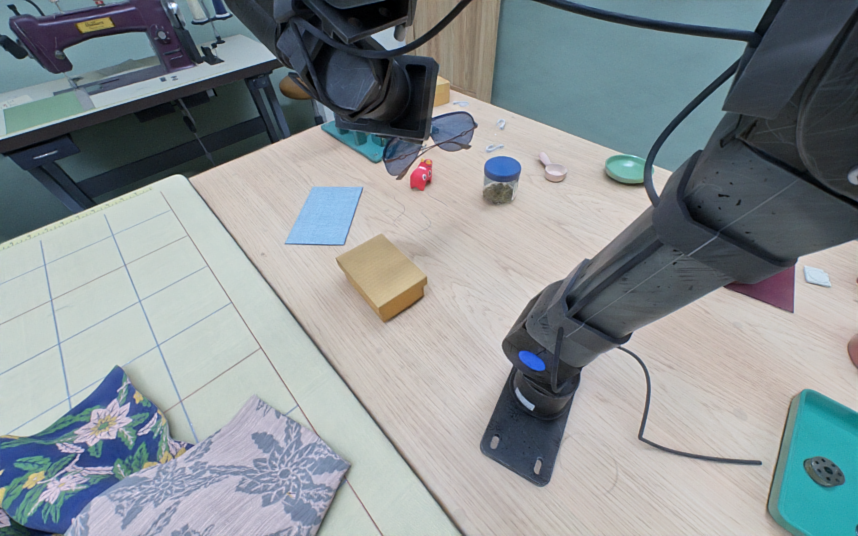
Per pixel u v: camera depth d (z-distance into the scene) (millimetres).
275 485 315
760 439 358
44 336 463
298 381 404
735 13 1394
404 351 445
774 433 361
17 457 322
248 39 1795
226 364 423
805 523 308
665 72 1670
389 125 335
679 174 167
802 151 103
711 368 411
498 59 2310
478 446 366
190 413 385
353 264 486
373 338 460
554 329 248
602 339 230
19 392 411
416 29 2529
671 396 391
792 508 316
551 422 369
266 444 355
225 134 1958
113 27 1341
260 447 352
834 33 85
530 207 626
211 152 2163
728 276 152
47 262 560
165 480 303
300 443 355
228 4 250
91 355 440
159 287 512
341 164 754
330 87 238
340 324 477
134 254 563
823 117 96
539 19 1974
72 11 1270
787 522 295
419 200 655
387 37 3004
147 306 489
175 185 694
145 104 1346
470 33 2218
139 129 1860
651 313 196
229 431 364
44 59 1267
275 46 245
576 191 651
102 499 283
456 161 740
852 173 98
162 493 291
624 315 209
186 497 289
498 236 579
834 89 92
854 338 419
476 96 2447
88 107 1278
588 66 1915
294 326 458
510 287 506
